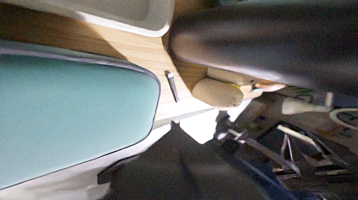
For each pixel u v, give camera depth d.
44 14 0.093
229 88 0.226
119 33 0.127
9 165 0.093
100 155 0.153
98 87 0.089
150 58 0.167
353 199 0.169
